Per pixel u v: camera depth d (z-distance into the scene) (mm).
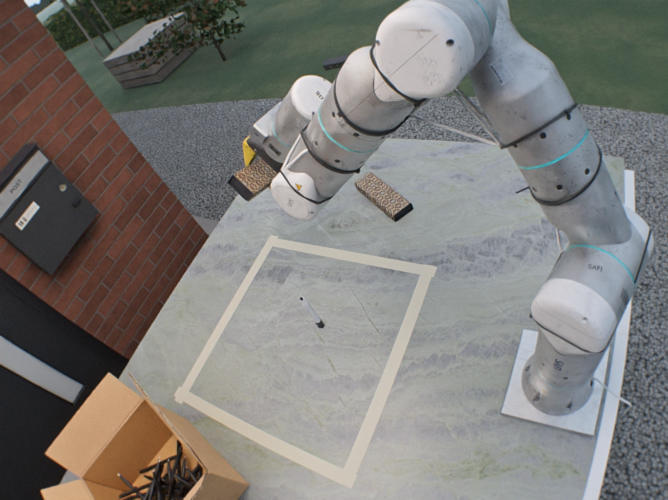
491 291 997
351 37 3956
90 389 1778
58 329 1609
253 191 971
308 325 1125
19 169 1170
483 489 737
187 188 3234
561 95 414
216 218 2858
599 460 682
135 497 908
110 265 1662
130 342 1805
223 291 1310
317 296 1173
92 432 870
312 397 993
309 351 1075
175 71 5236
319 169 628
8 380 1420
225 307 1266
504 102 429
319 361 1047
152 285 1868
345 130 534
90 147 1487
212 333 1222
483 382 872
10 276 1379
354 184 1400
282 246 1339
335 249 1255
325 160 604
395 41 382
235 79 4265
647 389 1321
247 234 1434
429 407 883
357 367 1002
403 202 1232
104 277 1646
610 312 462
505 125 451
